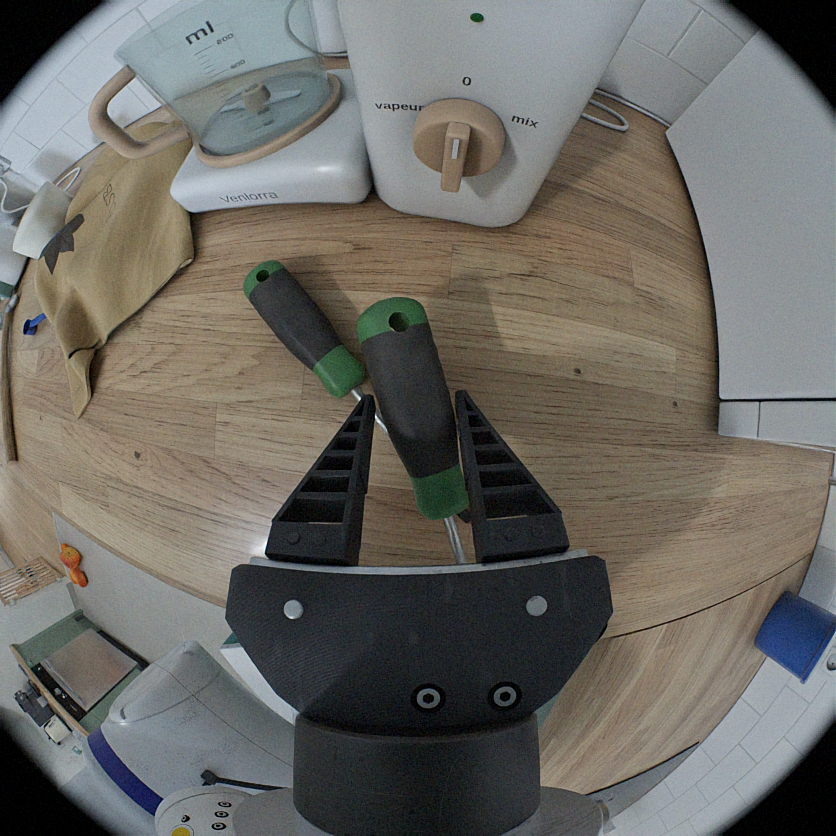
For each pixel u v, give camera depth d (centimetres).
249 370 20.4
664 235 19.9
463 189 15.6
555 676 5.5
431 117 9.0
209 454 20.6
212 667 19.5
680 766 21.2
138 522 20.8
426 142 10.3
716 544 20.5
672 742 21.5
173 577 20.8
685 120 13.9
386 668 6.1
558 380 20.3
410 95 8.7
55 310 18.1
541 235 20.1
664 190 19.8
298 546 9.2
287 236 20.2
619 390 20.3
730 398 17.5
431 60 6.6
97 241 16.3
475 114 8.7
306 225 20.2
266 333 20.3
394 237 20.2
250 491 20.6
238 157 14.2
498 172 13.3
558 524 9.2
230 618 6.9
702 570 20.6
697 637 20.8
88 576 115.1
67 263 16.8
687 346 20.2
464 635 6.6
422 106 9.3
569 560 8.0
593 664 21.8
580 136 19.7
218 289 20.3
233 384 20.4
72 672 58.3
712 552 20.5
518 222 20.1
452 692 5.5
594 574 7.4
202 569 20.8
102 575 114.8
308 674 5.8
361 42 5.9
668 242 19.9
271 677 5.7
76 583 109.2
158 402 20.5
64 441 20.7
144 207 17.7
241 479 20.6
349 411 20.4
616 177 19.8
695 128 13.2
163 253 19.0
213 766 10.1
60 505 20.9
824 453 20.1
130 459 20.6
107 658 91.2
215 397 20.5
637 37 8.6
